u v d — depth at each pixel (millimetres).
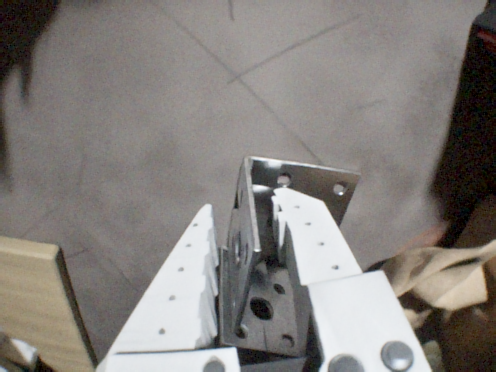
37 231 126
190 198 126
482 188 140
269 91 103
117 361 54
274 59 97
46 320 151
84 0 75
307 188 126
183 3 82
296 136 115
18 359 156
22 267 125
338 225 140
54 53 83
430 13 88
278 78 101
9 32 74
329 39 94
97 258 140
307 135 115
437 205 143
